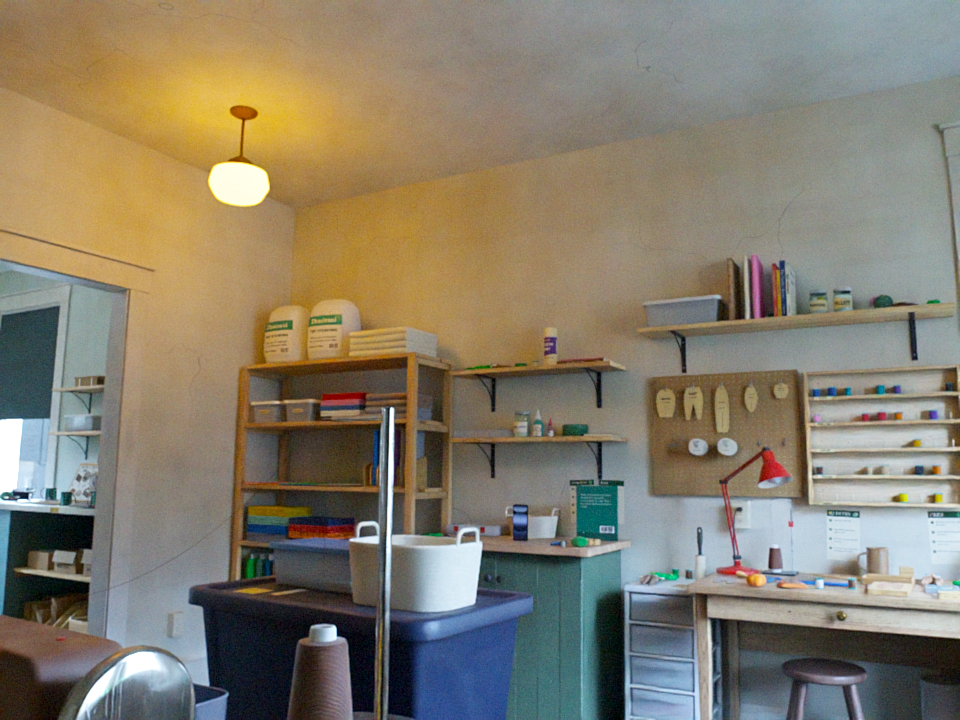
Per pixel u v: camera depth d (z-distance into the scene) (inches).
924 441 120.95
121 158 152.66
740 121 142.48
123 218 152.33
